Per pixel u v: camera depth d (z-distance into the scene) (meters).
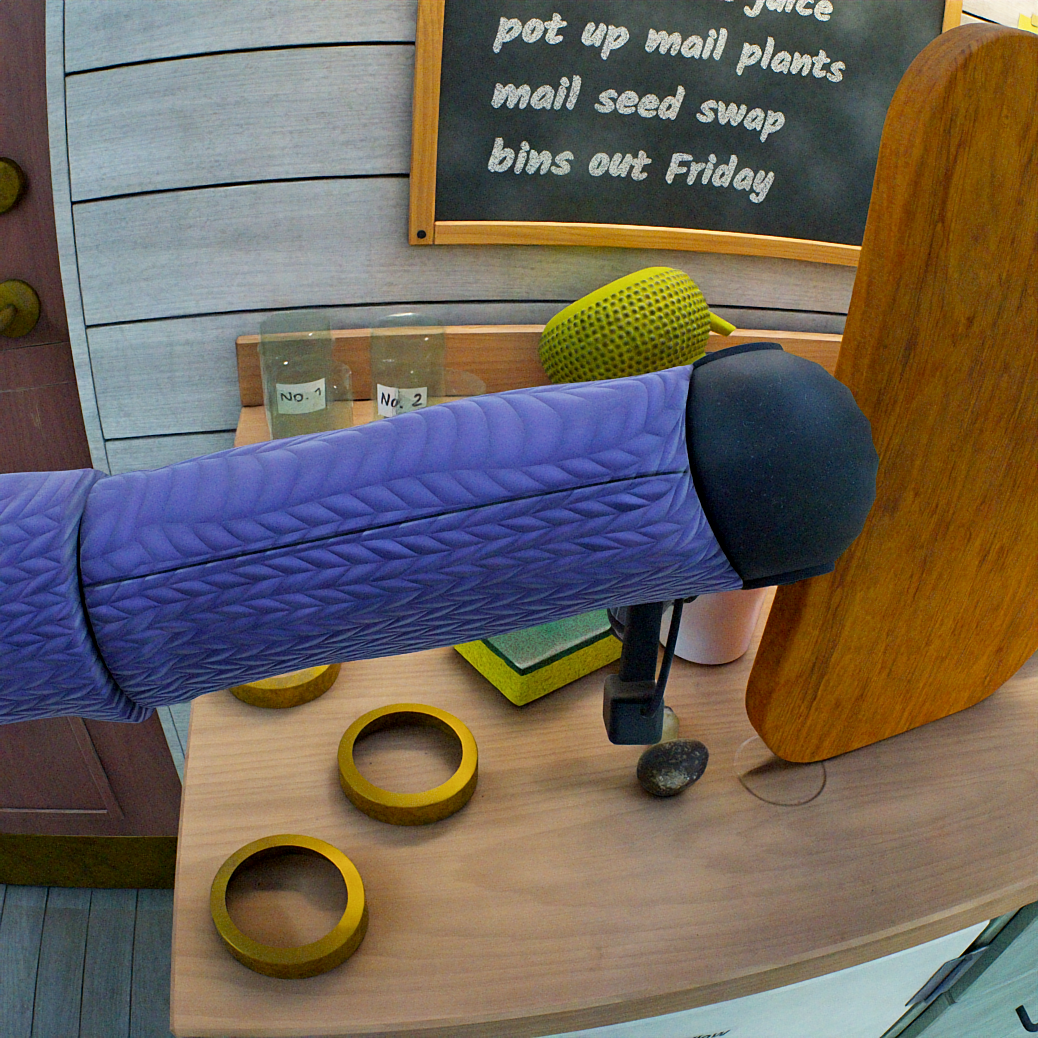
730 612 0.504
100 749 1.078
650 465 0.220
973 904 0.386
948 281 0.296
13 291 0.695
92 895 1.267
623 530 0.219
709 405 0.230
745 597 0.499
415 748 0.464
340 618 0.216
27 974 1.111
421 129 0.666
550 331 0.697
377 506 0.213
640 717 0.275
